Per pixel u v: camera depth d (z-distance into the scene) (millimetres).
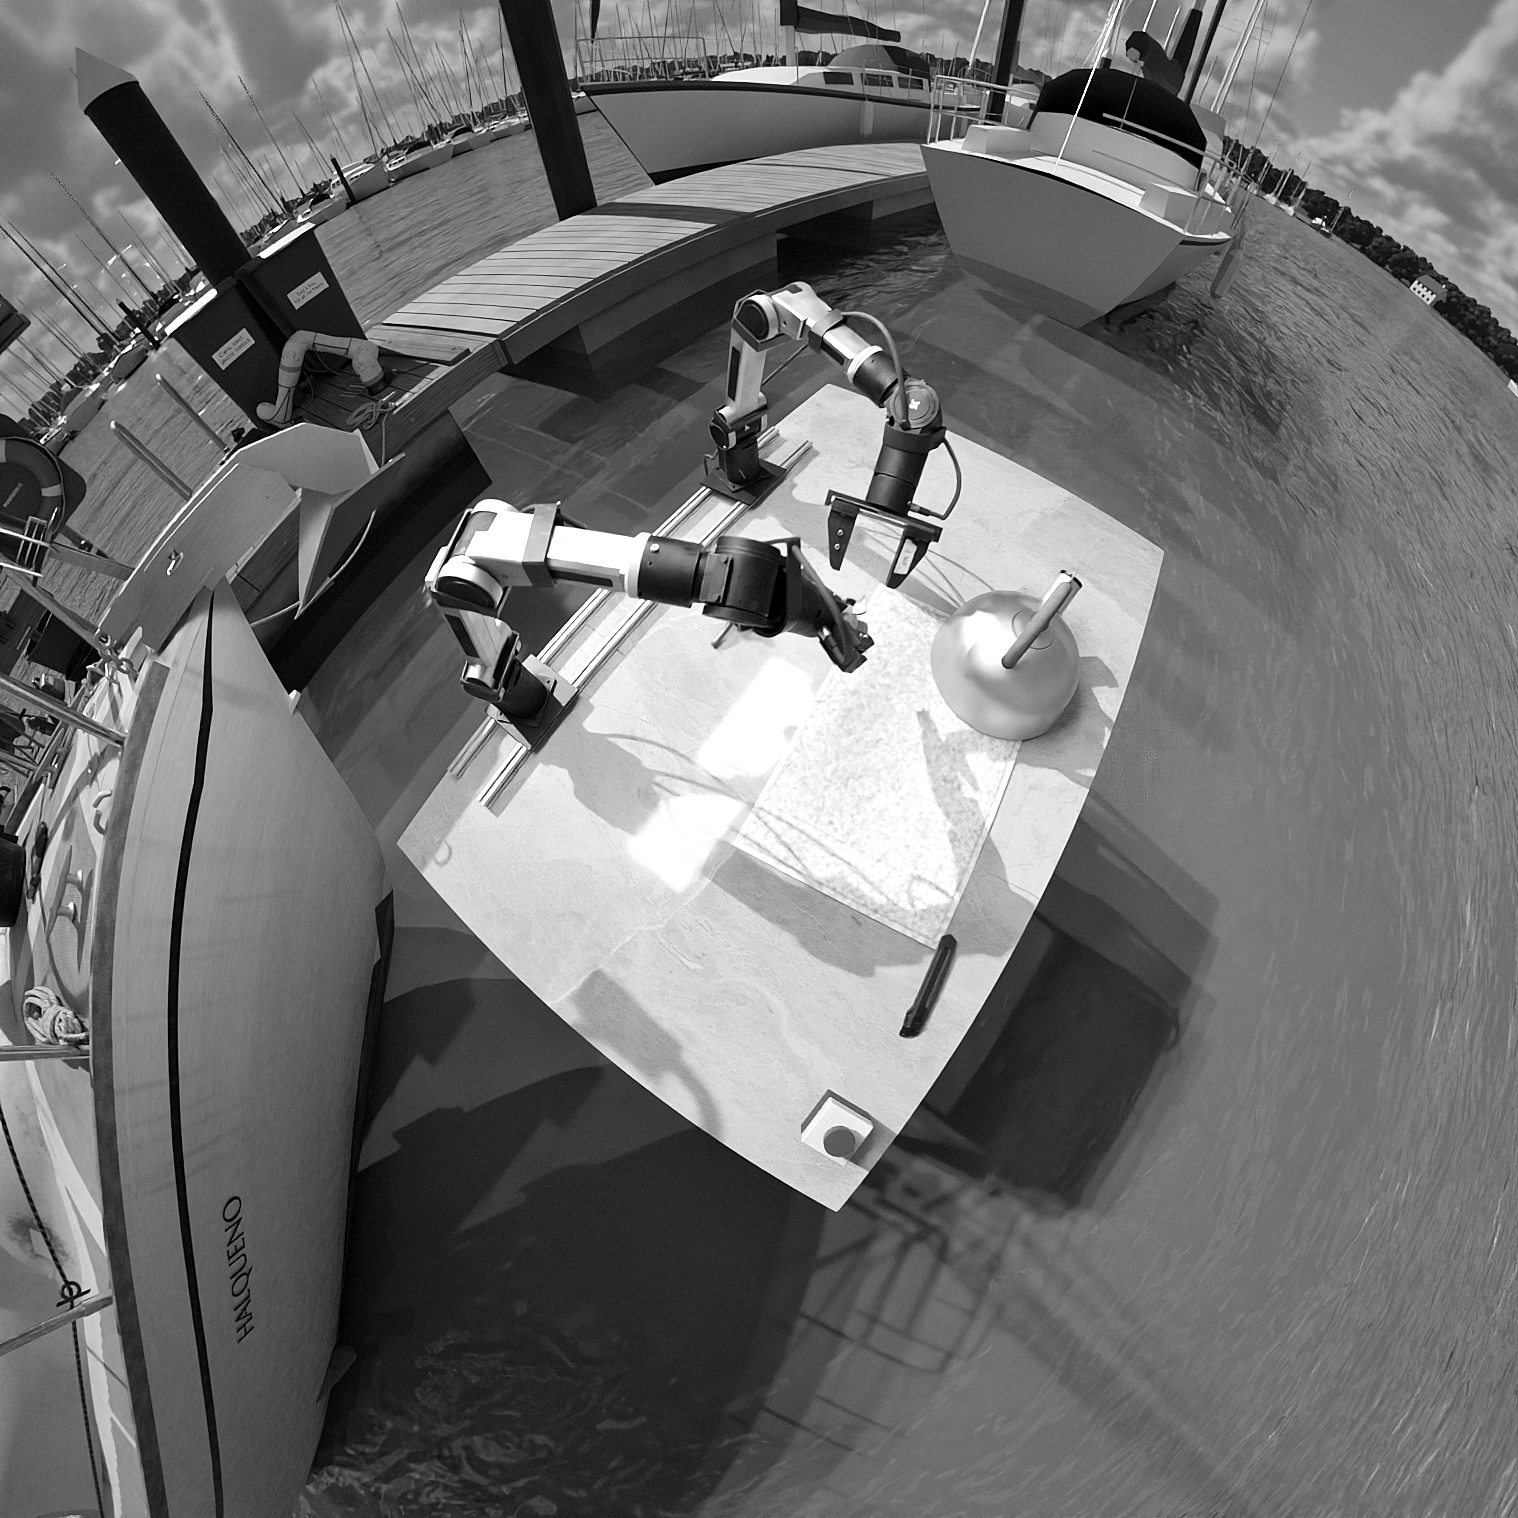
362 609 2353
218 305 1160
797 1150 557
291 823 858
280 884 811
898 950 647
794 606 439
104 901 363
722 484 911
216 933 602
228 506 493
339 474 667
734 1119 574
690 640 820
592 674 796
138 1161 293
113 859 388
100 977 331
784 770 735
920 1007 608
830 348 501
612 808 727
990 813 703
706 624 829
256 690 729
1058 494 931
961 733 746
